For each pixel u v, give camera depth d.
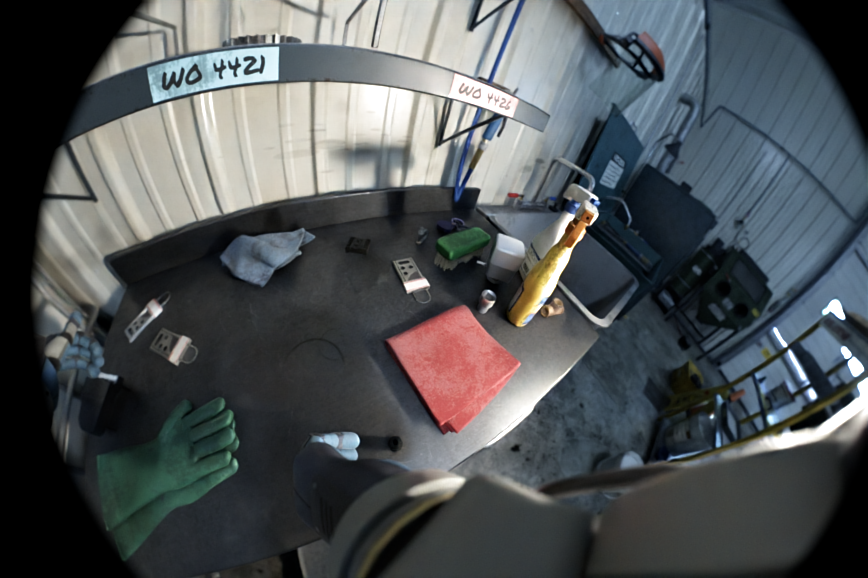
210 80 0.062
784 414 1.088
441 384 0.302
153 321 0.178
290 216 0.408
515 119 0.278
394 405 0.280
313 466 0.077
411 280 0.437
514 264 0.440
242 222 0.333
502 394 0.337
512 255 0.426
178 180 0.206
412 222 0.595
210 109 0.175
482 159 0.695
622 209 1.696
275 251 0.324
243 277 0.307
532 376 0.375
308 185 0.440
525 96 0.558
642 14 0.340
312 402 0.243
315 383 0.261
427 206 0.642
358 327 0.343
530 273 0.394
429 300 0.420
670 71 0.677
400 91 0.392
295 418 0.220
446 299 0.440
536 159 0.823
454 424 0.271
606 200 1.324
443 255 0.475
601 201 1.280
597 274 0.997
